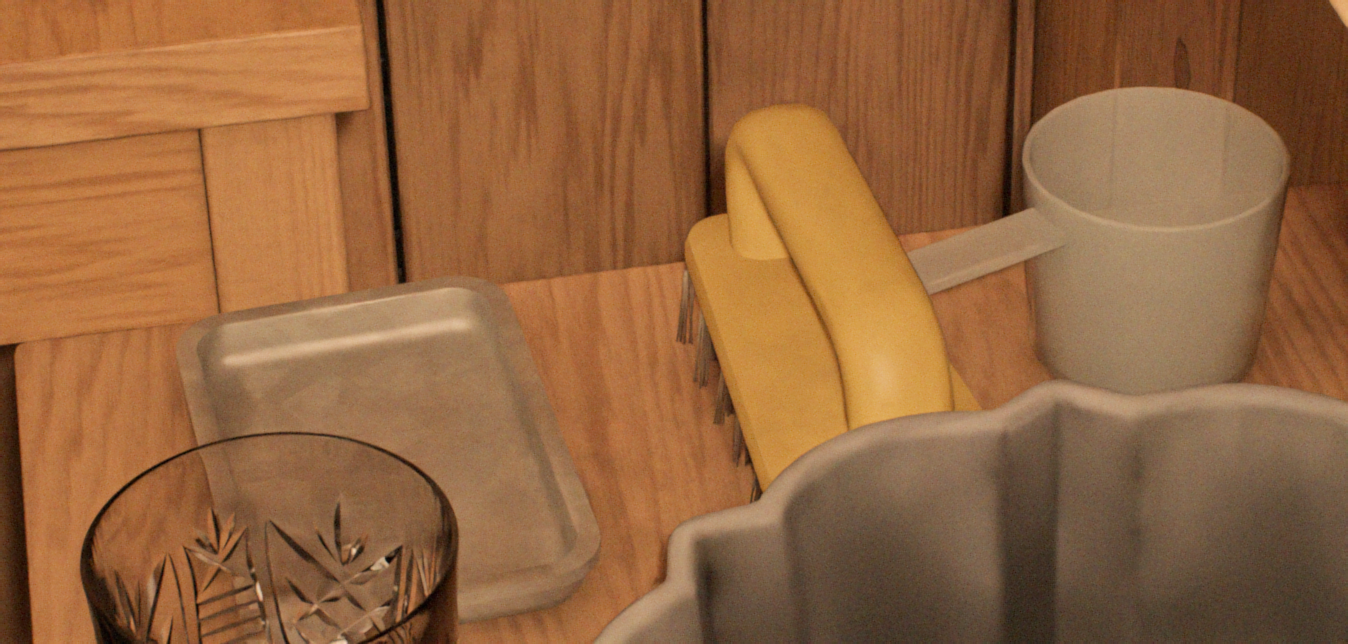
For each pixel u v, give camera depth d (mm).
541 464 978
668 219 1671
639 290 1055
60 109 1060
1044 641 875
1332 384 1012
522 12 1594
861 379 900
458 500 975
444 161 1631
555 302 1051
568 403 1012
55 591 950
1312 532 857
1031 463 850
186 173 1102
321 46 1064
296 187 1102
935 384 902
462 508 972
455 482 981
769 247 1002
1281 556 863
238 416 1007
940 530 851
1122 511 856
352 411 1008
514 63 1608
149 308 1127
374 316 1029
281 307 1024
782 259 1003
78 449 999
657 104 1634
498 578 926
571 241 1668
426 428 1001
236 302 1122
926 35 1640
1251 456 854
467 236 1656
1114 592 867
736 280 995
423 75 1603
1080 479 857
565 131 1633
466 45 1598
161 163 1098
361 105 1078
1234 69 1363
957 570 856
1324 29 1253
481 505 973
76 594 949
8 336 1123
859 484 838
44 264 1111
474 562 953
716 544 811
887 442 837
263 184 1099
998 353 1027
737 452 983
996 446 841
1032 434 847
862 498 840
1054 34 1619
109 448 999
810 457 829
